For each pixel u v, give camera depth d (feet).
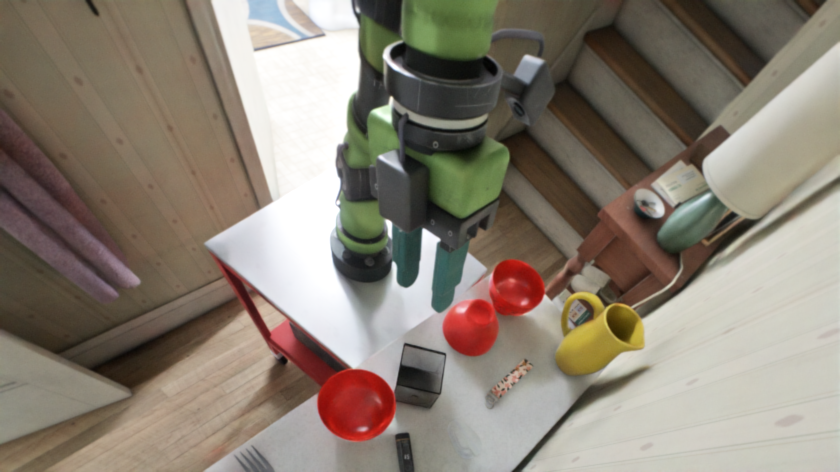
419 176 0.590
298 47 5.844
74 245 2.341
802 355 0.823
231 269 2.316
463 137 0.553
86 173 2.368
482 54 0.487
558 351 1.974
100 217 2.627
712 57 4.725
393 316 2.477
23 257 2.489
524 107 0.659
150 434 3.591
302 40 5.893
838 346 0.753
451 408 1.762
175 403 3.739
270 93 5.379
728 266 2.187
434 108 0.504
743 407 0.824
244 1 5.758
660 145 5.242
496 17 3.736
